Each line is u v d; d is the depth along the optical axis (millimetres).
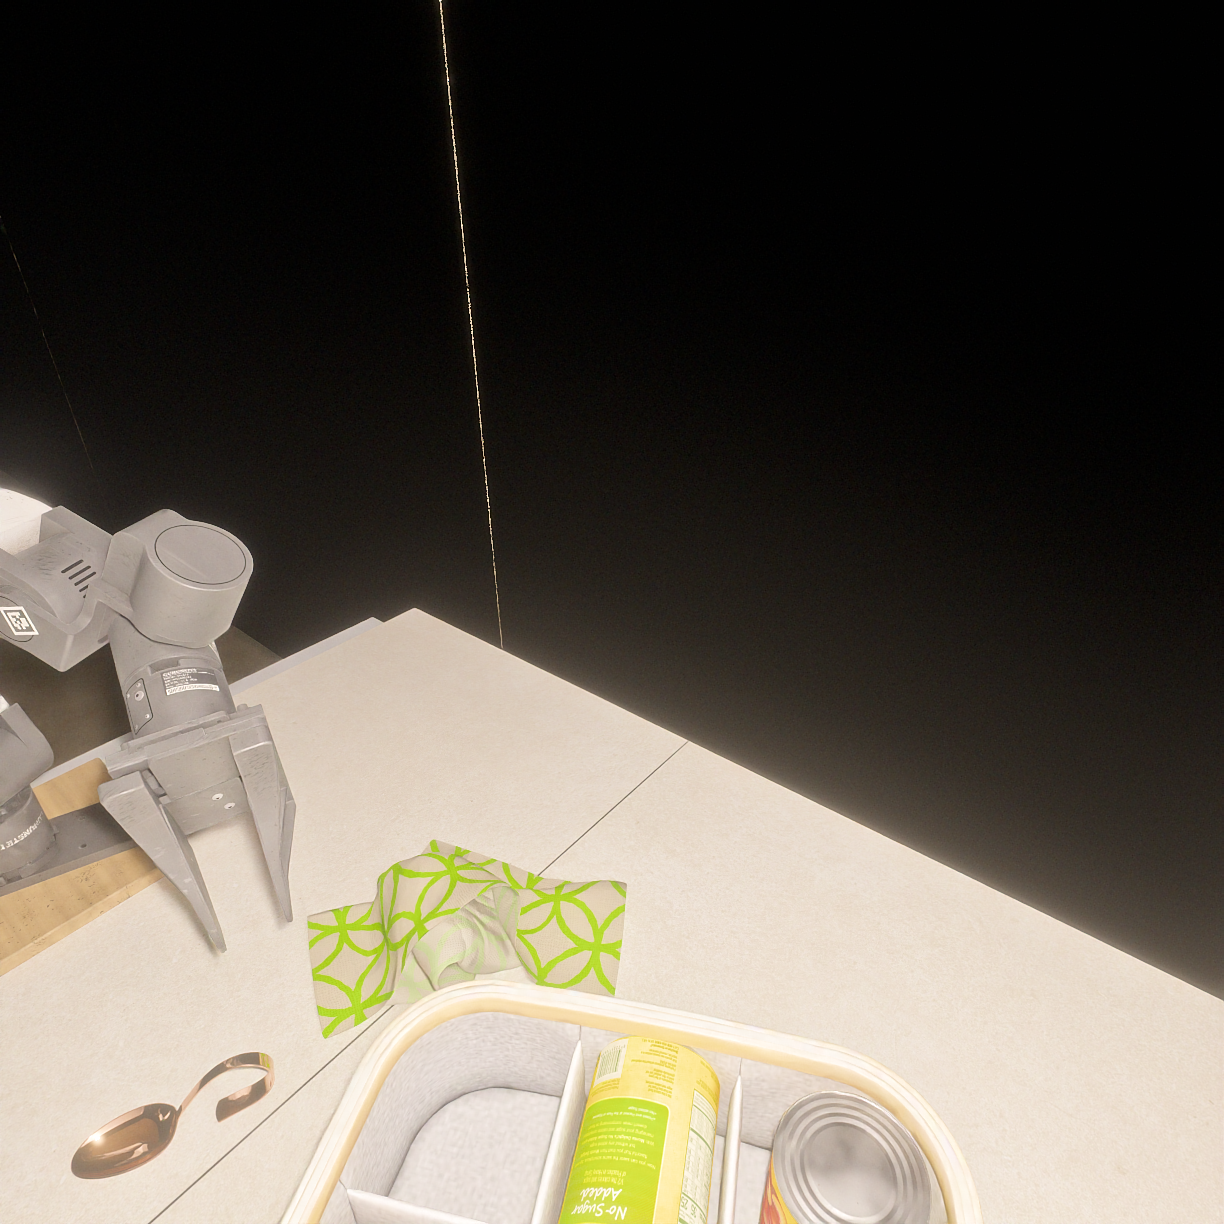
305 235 1594
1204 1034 541
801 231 931
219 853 697
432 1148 480
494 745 823
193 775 432
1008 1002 564
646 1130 401
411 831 717
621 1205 372
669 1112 410
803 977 583
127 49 1758
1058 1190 460
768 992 573
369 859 688
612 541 1357
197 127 1697
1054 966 589
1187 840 917
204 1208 457
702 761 797
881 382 940
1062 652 926
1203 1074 518
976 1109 500
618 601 1409
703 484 1177
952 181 808
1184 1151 477
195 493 2573
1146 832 945
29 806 642
